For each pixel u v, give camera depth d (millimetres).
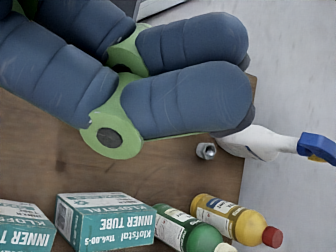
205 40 66
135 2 1261
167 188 674
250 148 664
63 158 543
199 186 726
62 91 65
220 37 65
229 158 777
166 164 669
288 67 811
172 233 565
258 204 817
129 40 76
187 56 69
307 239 700
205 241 515
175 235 557
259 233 576
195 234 526
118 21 76
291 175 756
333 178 677
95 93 66
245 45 68
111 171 596
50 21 74
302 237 710
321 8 763
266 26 891
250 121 63
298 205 730
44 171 526
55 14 73
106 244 461
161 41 71
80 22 73
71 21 73
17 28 64
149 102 64
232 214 616
